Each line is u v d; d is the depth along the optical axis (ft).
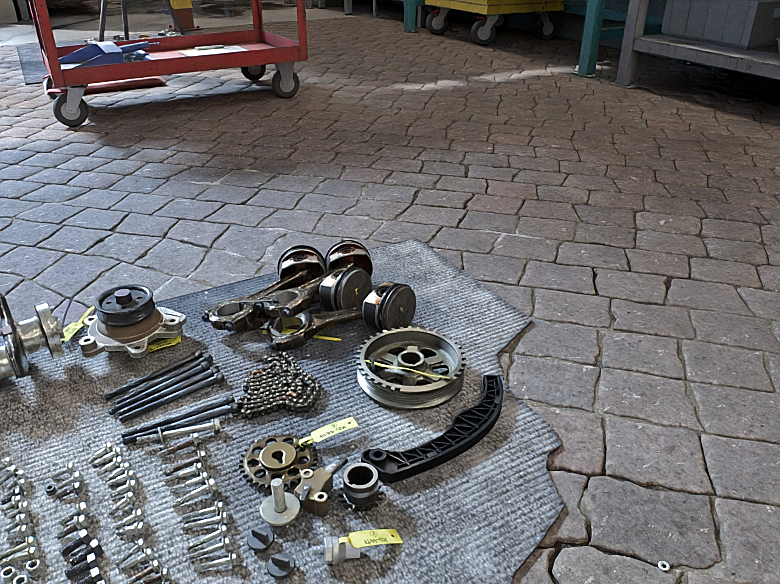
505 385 2.661
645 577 1.883
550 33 10.801
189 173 4.977
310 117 6.419
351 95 7.252
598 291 3.394
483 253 3.775
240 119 6.362
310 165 5.134
